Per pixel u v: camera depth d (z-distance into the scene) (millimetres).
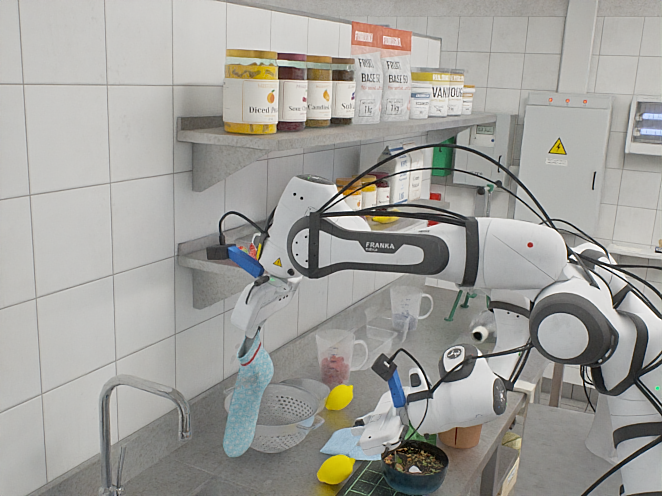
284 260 1219
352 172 2475
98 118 1416
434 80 2537
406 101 2307
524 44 3979
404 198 2476
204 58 1676
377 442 1358
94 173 1429
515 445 2992
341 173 2401
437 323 2784
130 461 1636
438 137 3046
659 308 3906
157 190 1602
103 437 1440
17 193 1275
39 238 1333
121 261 1535
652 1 3636
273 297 1269
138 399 1655
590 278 1038
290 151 2086
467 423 1349
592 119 3755
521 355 1525
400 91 2273
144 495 1588
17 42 1228
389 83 2240
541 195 3960
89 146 1406
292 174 2116
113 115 1450
